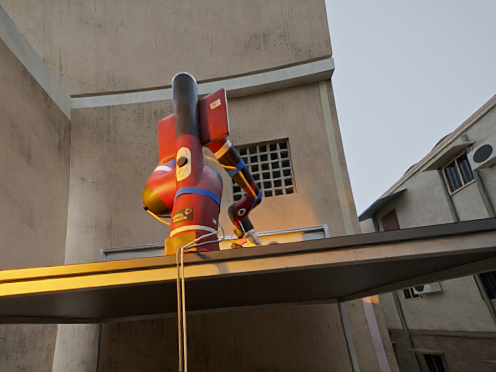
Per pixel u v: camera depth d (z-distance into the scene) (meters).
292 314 1.862
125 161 2.256
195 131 0.688
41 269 0.526
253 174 2.247
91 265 0.518
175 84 0.723
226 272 0.497
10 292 0.530
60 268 0.523
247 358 1.813
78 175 2.260
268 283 0.837
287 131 2.271
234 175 1.088
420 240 0.477
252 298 1.262
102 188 2.207
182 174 0.631
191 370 1.753
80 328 1.906
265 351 1.814
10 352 1.558
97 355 1.706
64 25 2.684
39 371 1.744
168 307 1.364
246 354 1.821
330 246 0.480
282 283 0.861
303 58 2.338
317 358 1.772
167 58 2.492
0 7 1.886
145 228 2.073
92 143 2.332
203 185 0.629
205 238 0.574
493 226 0.462
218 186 0.667
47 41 2.653
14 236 1.655
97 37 2.620
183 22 2.573
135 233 2.070
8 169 1.688
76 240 2.100
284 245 0.489
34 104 2.002
